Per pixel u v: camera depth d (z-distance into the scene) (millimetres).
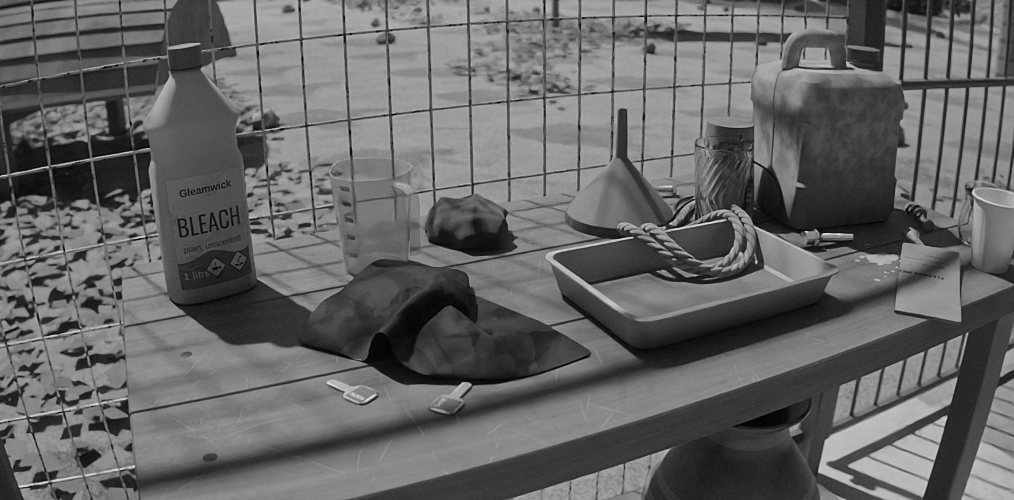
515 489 625
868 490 1752
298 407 678
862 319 810
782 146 1048
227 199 848
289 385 711
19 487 1086
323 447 625
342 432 645
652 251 936
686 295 866
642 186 1054
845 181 1036
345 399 691
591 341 784
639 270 928
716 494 1088
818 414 1734
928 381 2007
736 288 879
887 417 2031
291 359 755
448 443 632
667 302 851
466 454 618
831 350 752
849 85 988
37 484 1098
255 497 563
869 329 788
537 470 628
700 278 906
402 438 638
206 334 801
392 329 722
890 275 913
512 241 1028
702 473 1109
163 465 593
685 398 685
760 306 800
